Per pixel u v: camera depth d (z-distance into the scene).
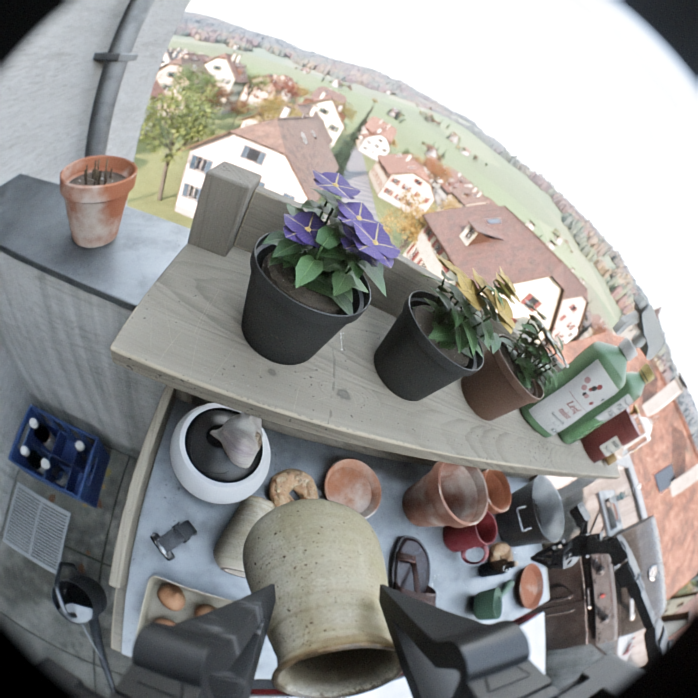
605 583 0.698
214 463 0.326
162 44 0.533
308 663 0.088
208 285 0.241
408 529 0.527
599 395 0.307
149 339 0.181
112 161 0.361
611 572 0.708
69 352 0.507
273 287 0.171
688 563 2.872
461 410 0.314
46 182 0.384
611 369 0.282
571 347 11.122
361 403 0.247
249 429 0.324
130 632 0.189
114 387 0.599
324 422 0.218
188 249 0.255
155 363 0.174
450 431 0.282
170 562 0.299
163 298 0.208
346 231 0.167
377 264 0.174
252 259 0.182
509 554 0.557
